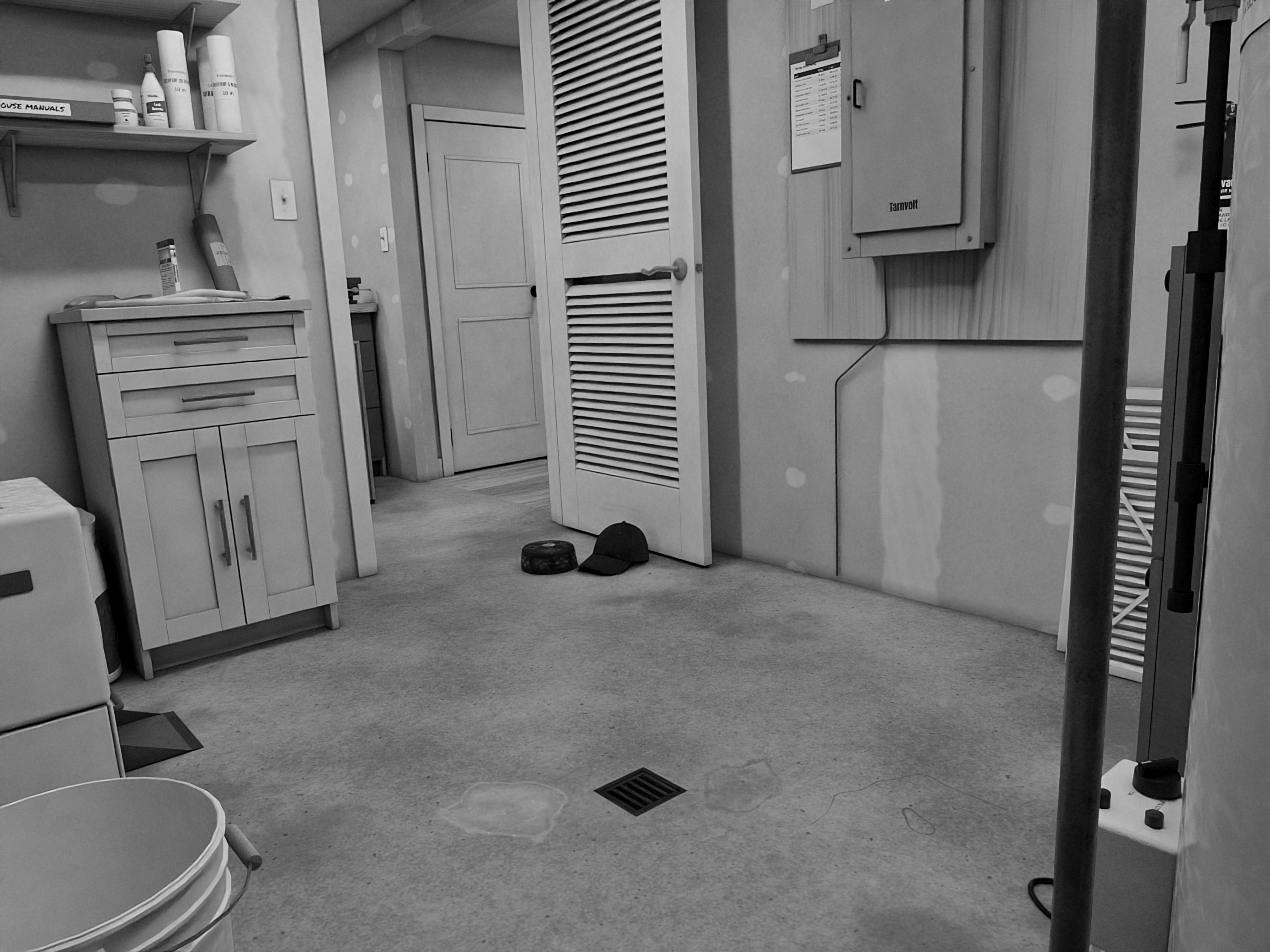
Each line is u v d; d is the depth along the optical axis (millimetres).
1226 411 578
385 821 1576
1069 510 2171
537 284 3486
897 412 2492
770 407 2839
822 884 1351
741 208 2793
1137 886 738
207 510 2272
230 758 1827
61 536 1308
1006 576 2325
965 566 2410
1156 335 1960
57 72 2326
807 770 1676
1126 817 757
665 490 3021
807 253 2609
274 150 2697
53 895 994
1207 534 627
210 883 870
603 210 3066
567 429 3419
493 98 4663
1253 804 544
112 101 2414
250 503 2338
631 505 3182
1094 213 463
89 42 2363
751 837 1478
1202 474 1141
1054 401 2155
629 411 3110
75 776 1357
